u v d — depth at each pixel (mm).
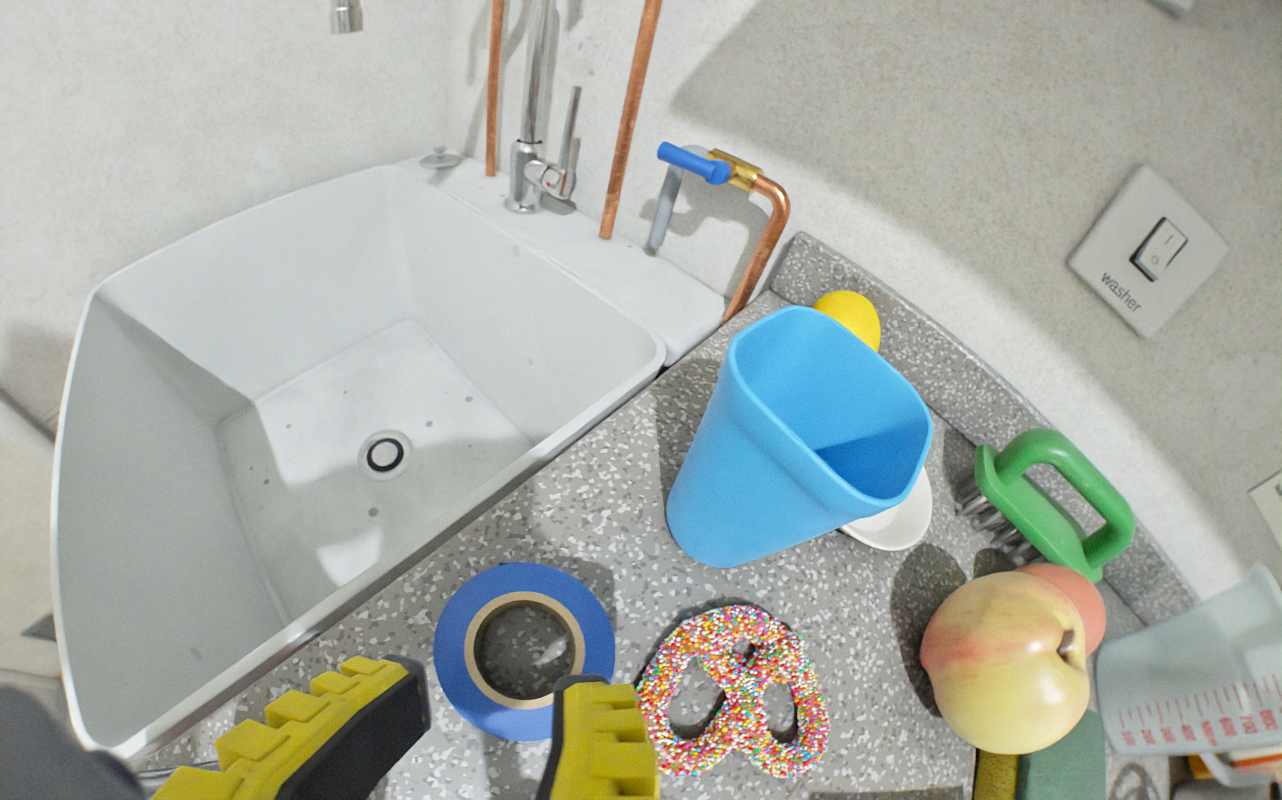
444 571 137
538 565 129
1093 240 123
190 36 195
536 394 496
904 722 110
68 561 102
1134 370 129
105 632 103
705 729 111
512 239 382
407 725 66
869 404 118
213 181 325
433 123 528
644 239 414
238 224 368
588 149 396
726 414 100
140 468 230
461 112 507
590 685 75
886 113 194
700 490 125
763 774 99
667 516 163
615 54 306
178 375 385
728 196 320
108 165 201
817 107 225
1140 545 133
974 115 152
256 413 512
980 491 183
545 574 127
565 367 422
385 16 350
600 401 259
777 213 265
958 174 180
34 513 267
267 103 320
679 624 139
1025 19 95
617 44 298
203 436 413
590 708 65
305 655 102
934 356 240
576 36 318
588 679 77
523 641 126
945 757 96
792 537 101
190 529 269
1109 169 102
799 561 163
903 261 241
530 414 535
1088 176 114
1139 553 134
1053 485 191
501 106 446
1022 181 150
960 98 153
